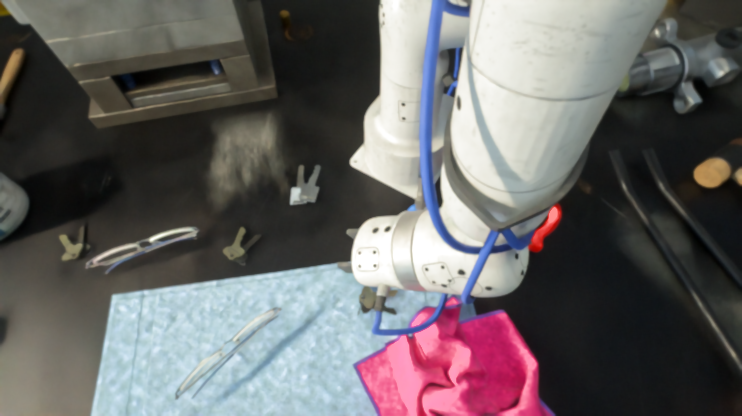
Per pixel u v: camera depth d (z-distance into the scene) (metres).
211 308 0.506
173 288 0.519
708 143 0.647
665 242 0.544
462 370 0.432
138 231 0.564
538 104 0.184
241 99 0.677
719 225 0.572
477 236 0.271
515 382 0.462
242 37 0.583
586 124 0.197
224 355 0.462
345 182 0.607
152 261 0.542
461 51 0.755
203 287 0.519
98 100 0.613
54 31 0.513
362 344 0.484
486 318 0.499
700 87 0.710
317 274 0.529
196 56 0.590
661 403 0.457
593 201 0.591
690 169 0.621
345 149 0.638
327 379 0.465
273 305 0.508
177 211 0.580
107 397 0.455
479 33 0.183
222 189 0.600
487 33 0.177
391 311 0.501
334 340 0.487
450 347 0.452
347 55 0.749
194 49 0.580
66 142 0.643
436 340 0.444
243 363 0.473
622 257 0.547
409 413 0.445
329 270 0.532
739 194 0.598
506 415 0.416
